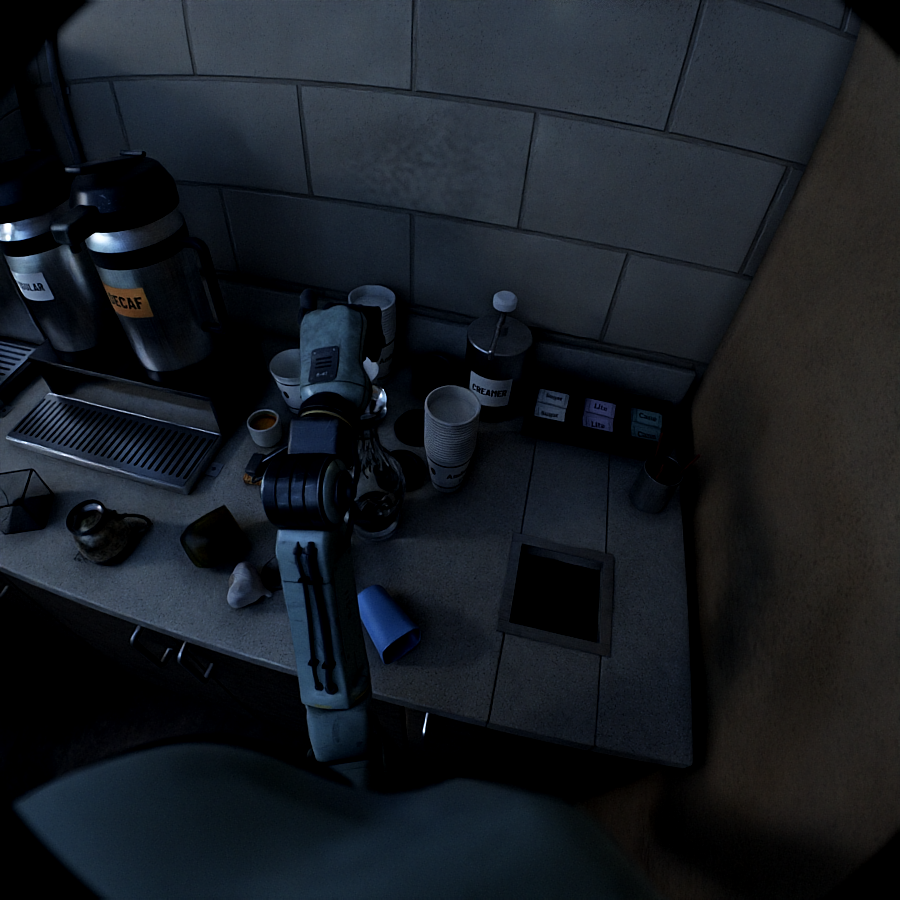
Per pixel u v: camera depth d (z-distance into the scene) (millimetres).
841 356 564
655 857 721
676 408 1098
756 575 663
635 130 745
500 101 757
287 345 1172
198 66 792
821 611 507
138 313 779
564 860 70
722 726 648
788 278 733
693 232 839
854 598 460
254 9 712
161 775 102
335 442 492
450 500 920
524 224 897
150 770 104
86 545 732
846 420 534
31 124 910
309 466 458
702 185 780
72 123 901
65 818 84
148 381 901
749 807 531
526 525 897
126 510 849
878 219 521
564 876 68
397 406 1068
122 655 1146
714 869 554
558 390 1098
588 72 701
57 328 851
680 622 797
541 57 699
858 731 403
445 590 805
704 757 672
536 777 1051
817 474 572
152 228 712
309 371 543
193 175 951
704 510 892
